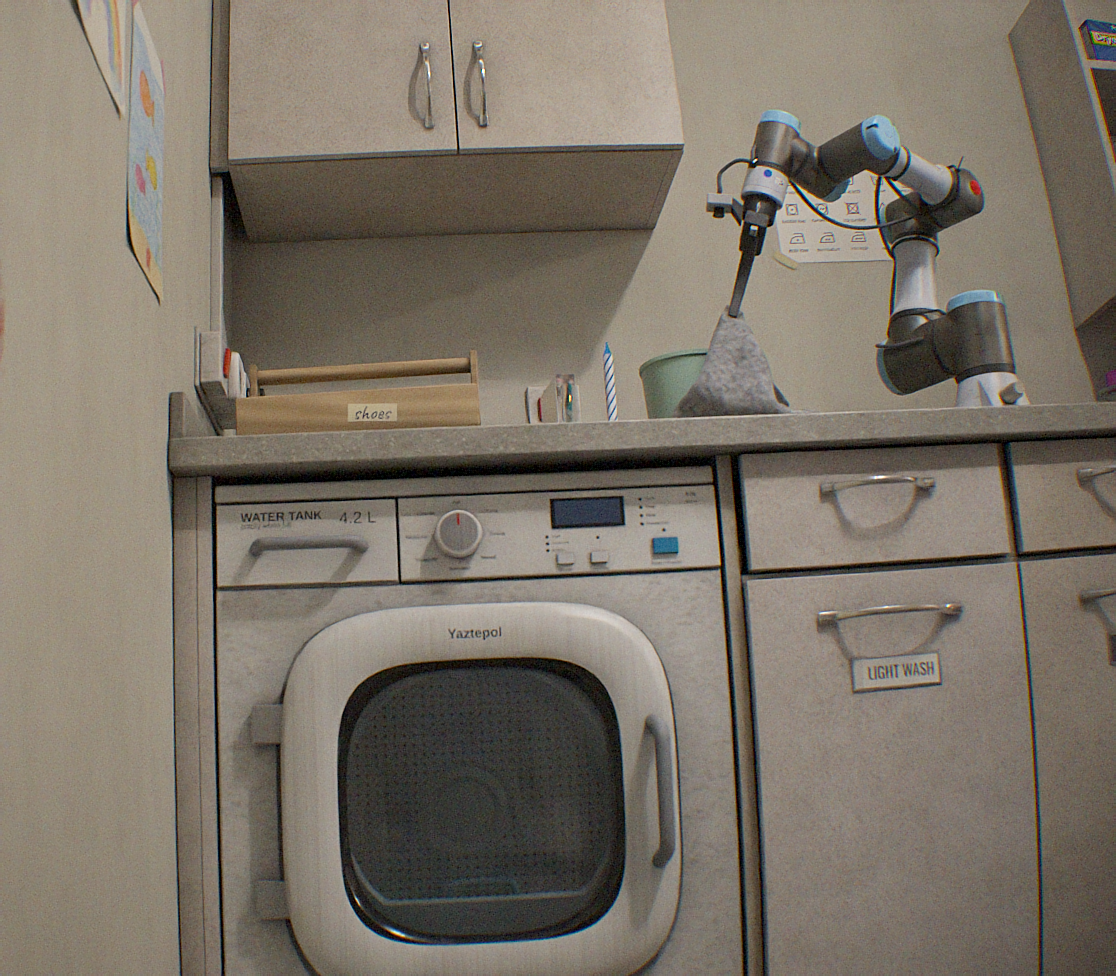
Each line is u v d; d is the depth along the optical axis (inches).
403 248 95.82
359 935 59.70
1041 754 61.63
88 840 45.53
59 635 43.55
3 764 36.35
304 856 60.69
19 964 35.98
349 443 65.76
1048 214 95.49
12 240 39.68
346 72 85.31
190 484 67.10
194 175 78.36
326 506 66.48
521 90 84.67
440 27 86.00
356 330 94.35
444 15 86.23
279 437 65.93
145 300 61.62
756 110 98.05
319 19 86.40
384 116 84.42
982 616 63.54
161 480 64.18
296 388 93.40
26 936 36.98
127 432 56.45
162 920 57.86
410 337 94.12
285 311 94.85
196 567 66.05
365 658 62.96
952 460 65.61
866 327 93.49
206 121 84.15
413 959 59.35
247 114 84.72
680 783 62.75
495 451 65.47
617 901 59.88
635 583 65.26
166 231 67.97
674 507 66.00
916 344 76.69
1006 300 93.78
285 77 85.34
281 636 65.08
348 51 85.71
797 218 95.69
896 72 98.76
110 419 53.14
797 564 64.53
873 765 61.90
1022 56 97.30
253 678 64.60
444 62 85.32
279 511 66.48
